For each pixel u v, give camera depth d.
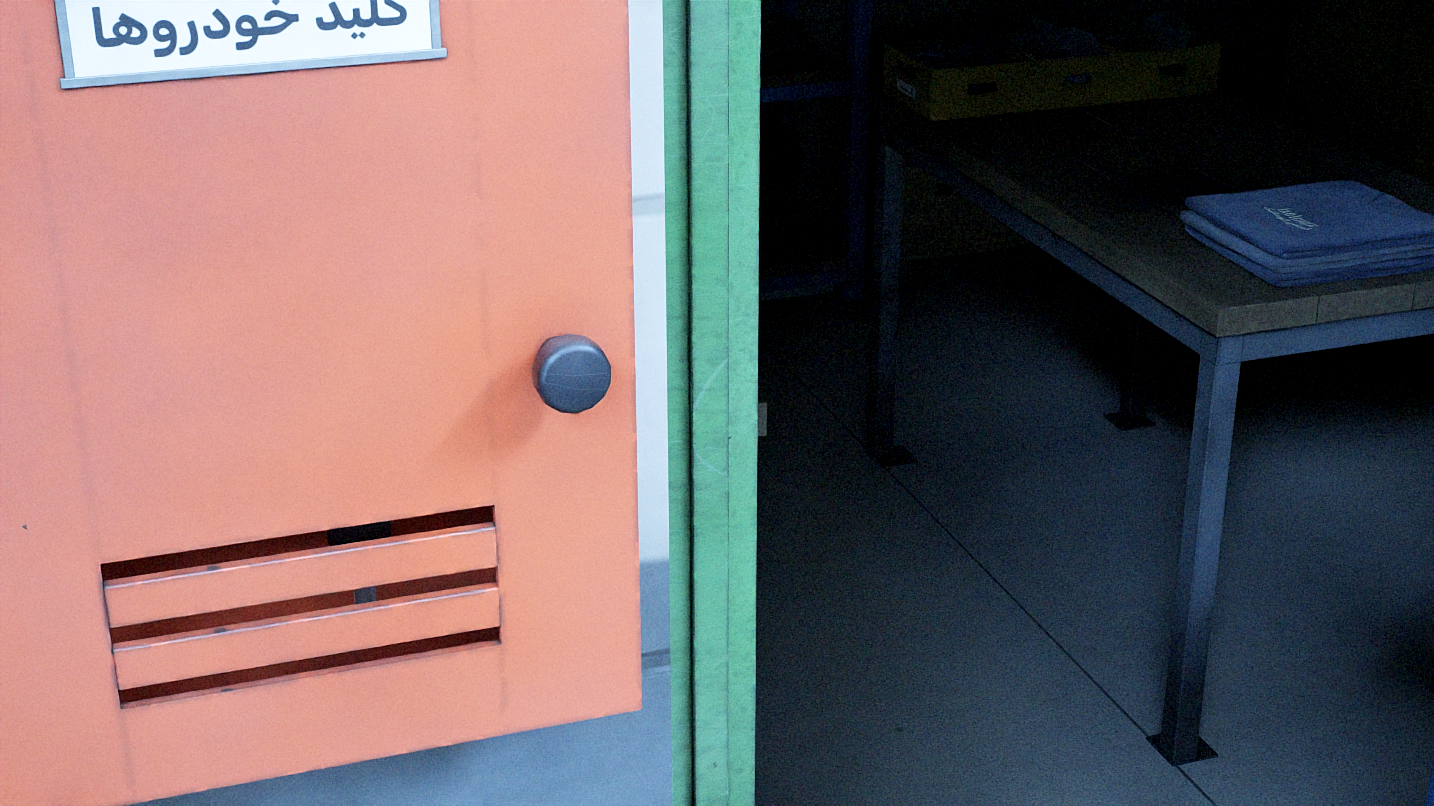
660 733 0.849
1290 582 3.778
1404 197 3.362
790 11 5.364
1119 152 3.611
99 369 0.624
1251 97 6.016
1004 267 5.404
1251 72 5.982
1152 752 3.253
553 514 0.697
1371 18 4.862
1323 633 3.603
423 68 0.621
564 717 0.731
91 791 0.680
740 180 0.936
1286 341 2.958
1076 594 3.738
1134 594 3.737
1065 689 3.431
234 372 0.639
